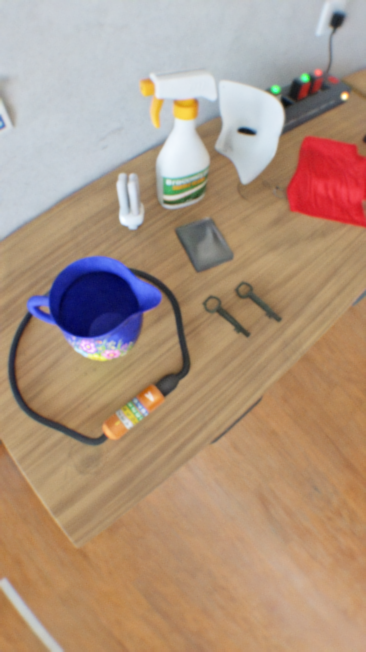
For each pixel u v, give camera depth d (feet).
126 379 1.410
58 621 3.187
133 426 1.339
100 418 1.347
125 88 1.494
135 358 1.444
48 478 1.248
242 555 3.572
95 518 1.198
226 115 1.779
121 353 1.264
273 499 3.831
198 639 3.160
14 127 1.271
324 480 3.910
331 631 3.150
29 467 1.260
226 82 1.652
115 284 1.375
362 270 1.637
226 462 4.003
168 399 1.383
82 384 1.397
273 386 4.367
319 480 3.911
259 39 1.738
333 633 3.137
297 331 1.504
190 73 1.095
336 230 1.727
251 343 1.479
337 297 1.574
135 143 1.865
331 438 4.111
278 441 4.102
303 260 1.646
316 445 4.079
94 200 1.759
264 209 1.760
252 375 1.426
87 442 1.260
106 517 1.201
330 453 4.038
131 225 1.661
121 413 1.278
